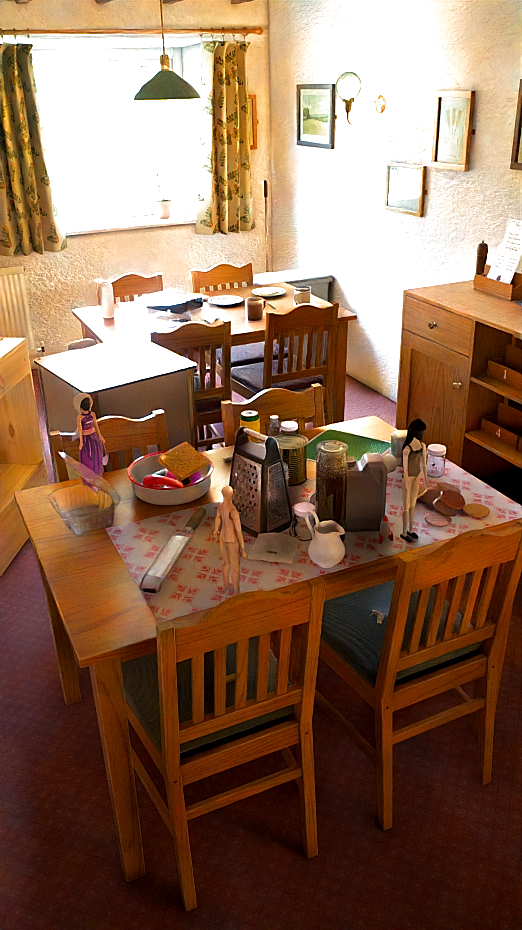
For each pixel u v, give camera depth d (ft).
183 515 6.807
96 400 8.467
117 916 6.110
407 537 6.332
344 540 6.371
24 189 16.190
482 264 11.904
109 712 5.560
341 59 14.792
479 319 10.437
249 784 6.056
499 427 10.893
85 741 7.739
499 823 6.770
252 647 6.649
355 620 6.910
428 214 13.377
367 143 14.600
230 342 11.225
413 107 13.171
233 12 16.673
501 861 6.445
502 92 11.287
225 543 5.568
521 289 11.117
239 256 18.915
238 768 7.387
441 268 13.365
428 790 7.101
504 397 11.054
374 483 6.257
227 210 17.914
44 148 15.796
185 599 5.704
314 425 8.798
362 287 15.773
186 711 5.975
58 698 8.293
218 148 17.308
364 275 15.612
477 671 6.670
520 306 10.875
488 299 11.254
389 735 6.397
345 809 6.941
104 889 6.317
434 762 7.387
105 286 12.335
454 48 11.978
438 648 6.252
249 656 6.525
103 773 7.375
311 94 15.954
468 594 6.085
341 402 13.068
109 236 17.453
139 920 6.076
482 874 6.345
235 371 12.991
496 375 10.727
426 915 6.049
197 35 16.559
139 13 15.937
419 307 11.599
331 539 5.878
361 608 7.046
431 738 7.656
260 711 5.751
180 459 6.990
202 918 6.076
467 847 6.569
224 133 17.063
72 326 17.906
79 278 17.537
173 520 6.734
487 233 12.174
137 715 6.096
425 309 11.475
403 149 13.647
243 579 5.913
